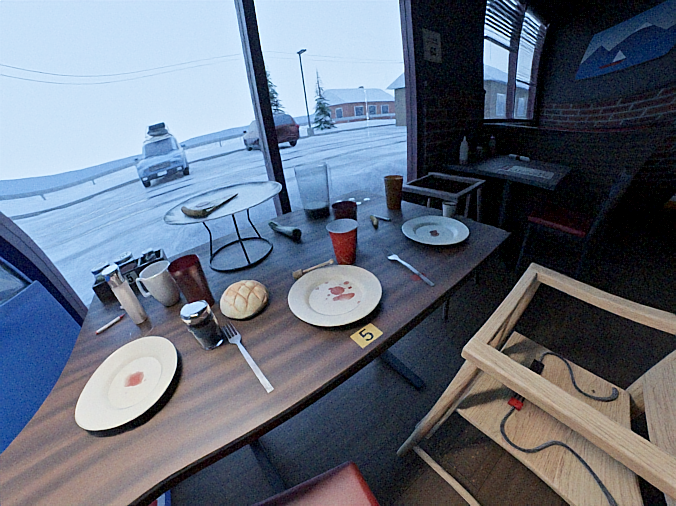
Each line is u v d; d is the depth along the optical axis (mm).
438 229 753
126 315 549
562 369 510
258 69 823
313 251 731
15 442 294
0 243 552
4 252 561
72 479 247
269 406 335
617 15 1950
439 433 838
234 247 821
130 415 297
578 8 2071
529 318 1250
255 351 430
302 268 657
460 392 439
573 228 1181
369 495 389
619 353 928
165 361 399
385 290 540
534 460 365
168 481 241
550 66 2369
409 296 513
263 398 347
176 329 495
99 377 360
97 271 598
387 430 887
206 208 608
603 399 423
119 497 227
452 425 855
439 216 796
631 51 1943
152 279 507
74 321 654
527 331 1177
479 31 1444
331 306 509
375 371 1144
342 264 644
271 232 892
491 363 356
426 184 1421
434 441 814
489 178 2220
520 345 609
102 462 257
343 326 463
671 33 1829
